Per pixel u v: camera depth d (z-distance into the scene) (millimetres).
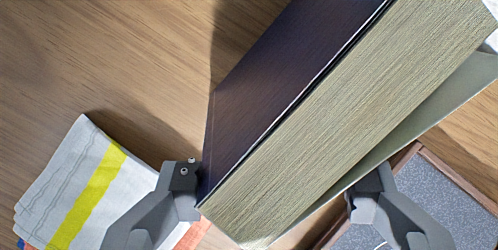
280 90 145
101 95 296
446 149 328
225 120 189
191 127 308
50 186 302
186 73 296
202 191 137
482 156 332
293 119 125
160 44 288
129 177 296
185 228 311
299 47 168
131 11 281
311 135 126
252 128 140
